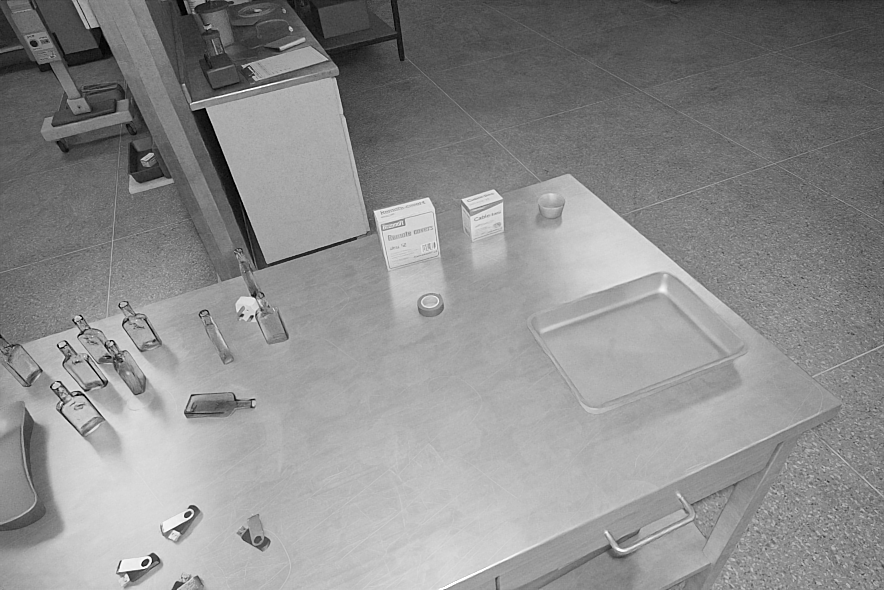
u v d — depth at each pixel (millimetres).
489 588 873
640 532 1362
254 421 963
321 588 750
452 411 939
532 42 4585
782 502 1651
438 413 938
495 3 5447
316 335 1101
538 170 3132
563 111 3629
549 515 793
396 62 4553
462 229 1311
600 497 805
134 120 4202
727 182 2870
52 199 3430
